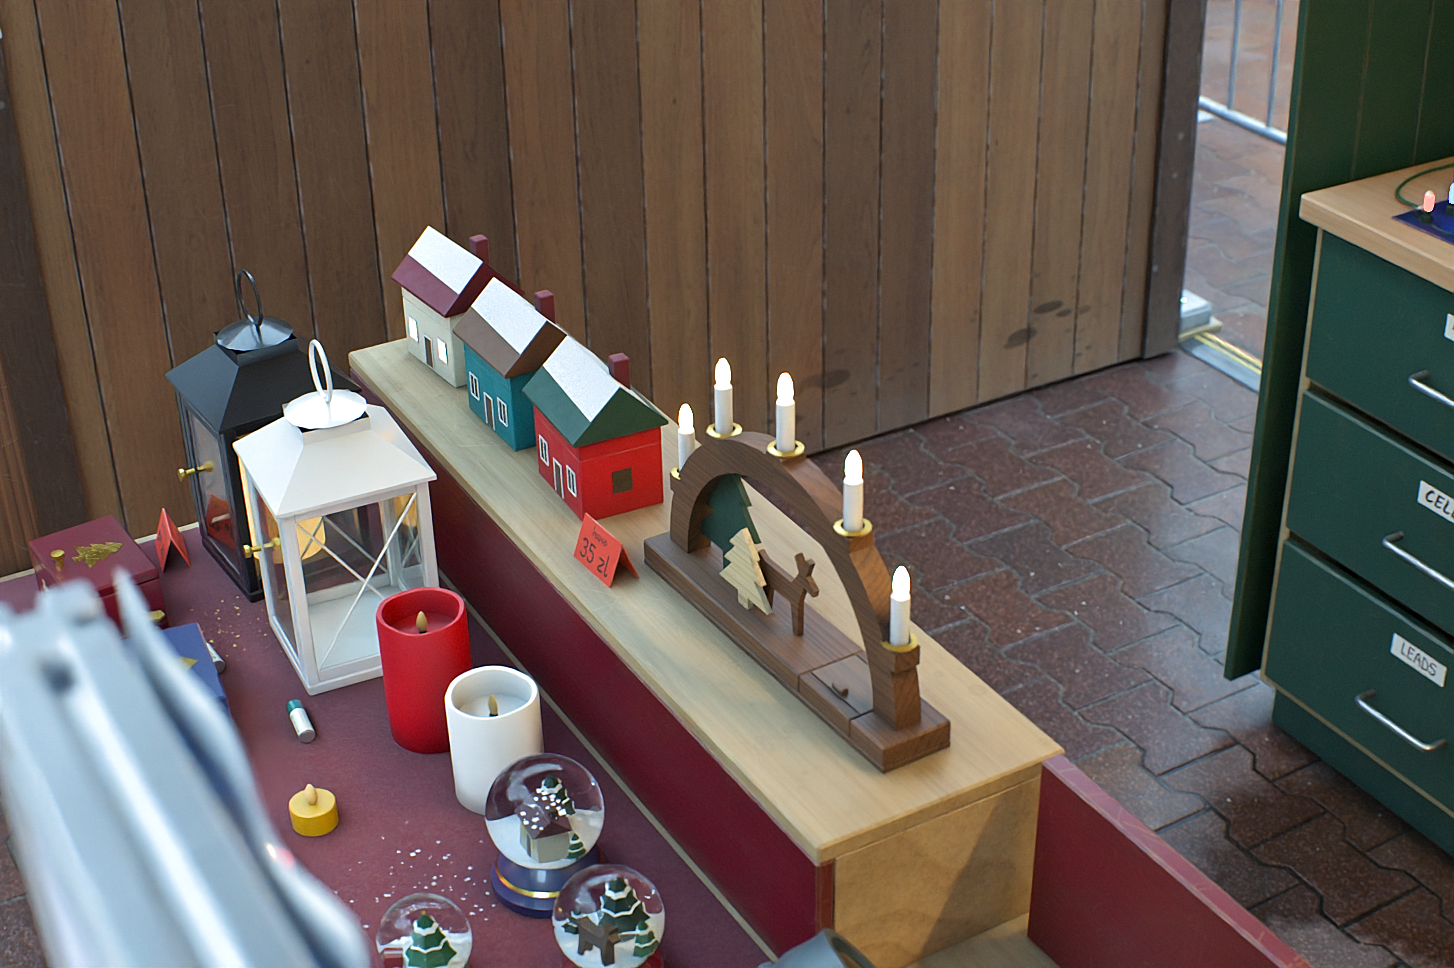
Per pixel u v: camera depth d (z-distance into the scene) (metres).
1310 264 2.817
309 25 3.015
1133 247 4.090
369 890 1.567
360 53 3.076
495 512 1.782
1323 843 2.898
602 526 1.681
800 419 3.843
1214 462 3.870
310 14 3.008
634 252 3.491
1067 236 3.986
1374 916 2.757
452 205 3.274
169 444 3.199
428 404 1.953
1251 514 2.991
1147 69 3.902
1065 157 3.894
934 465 3.876
